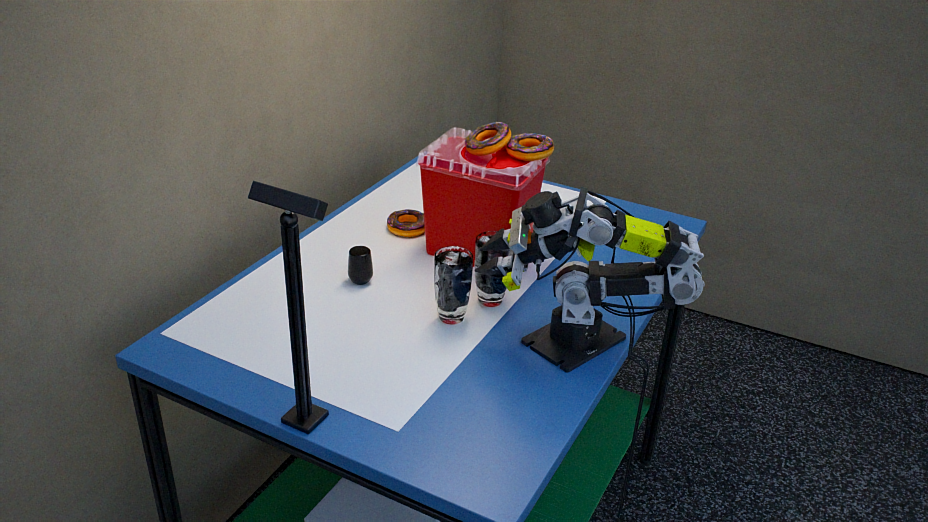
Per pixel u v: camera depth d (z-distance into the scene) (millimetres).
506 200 1783
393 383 1549
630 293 1580
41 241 1511
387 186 2264
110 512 1868
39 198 1483
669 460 2586
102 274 1664
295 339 1366
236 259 2043
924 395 2902
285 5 1957
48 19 1405
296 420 1438
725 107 2880
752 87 2809
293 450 1468
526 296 1821
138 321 1791
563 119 3179
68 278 1589
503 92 3243
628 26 2906
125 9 1545
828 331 3077
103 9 1500
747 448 2644
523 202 1820
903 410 2828
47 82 1436
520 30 3095
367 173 2506
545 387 1557
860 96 2668
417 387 1542
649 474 2532
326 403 1497
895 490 2507
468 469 1369
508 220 1806
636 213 2180
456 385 1553
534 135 1849
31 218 1479
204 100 1797
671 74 2914
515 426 1462
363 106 2386
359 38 2276
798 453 2632
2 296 1467
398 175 2327
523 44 3115
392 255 1950
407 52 2532
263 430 1466
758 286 3124
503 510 1296
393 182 2287
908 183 2720
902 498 2479
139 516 1963
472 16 2870
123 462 1864
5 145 1395
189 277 1904
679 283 1548
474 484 1341
